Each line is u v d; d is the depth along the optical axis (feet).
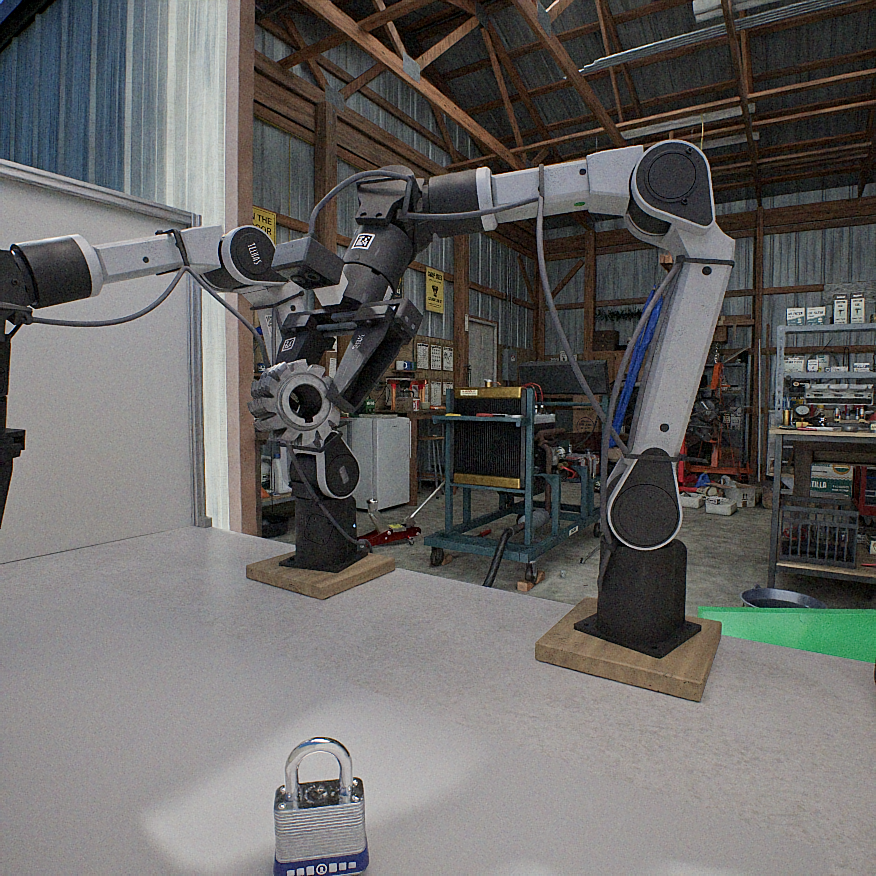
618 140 17.869
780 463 8.673
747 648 1.708
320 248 1.449
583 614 1.857
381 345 1.554
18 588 2.188
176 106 6.393
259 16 12.414
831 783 1.072
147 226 3.040
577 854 0.916
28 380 2.581
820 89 18.163
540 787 1.089
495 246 25.518
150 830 0.953
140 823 0.969
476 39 19.090
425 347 20.661
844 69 17.219
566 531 11.250
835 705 1.363
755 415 23.969
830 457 10.543
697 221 1.463
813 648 4.534
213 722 1.303
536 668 1.601
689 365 1.550
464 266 22.091
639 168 1.488
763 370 24.198
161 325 3.144
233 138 5.731
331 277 1.486
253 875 0.866
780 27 16.253
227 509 6.191
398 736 1.263
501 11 17.806
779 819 0.983
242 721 1.311
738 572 10.558
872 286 21.633
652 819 0.994
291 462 2.416
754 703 1.389
